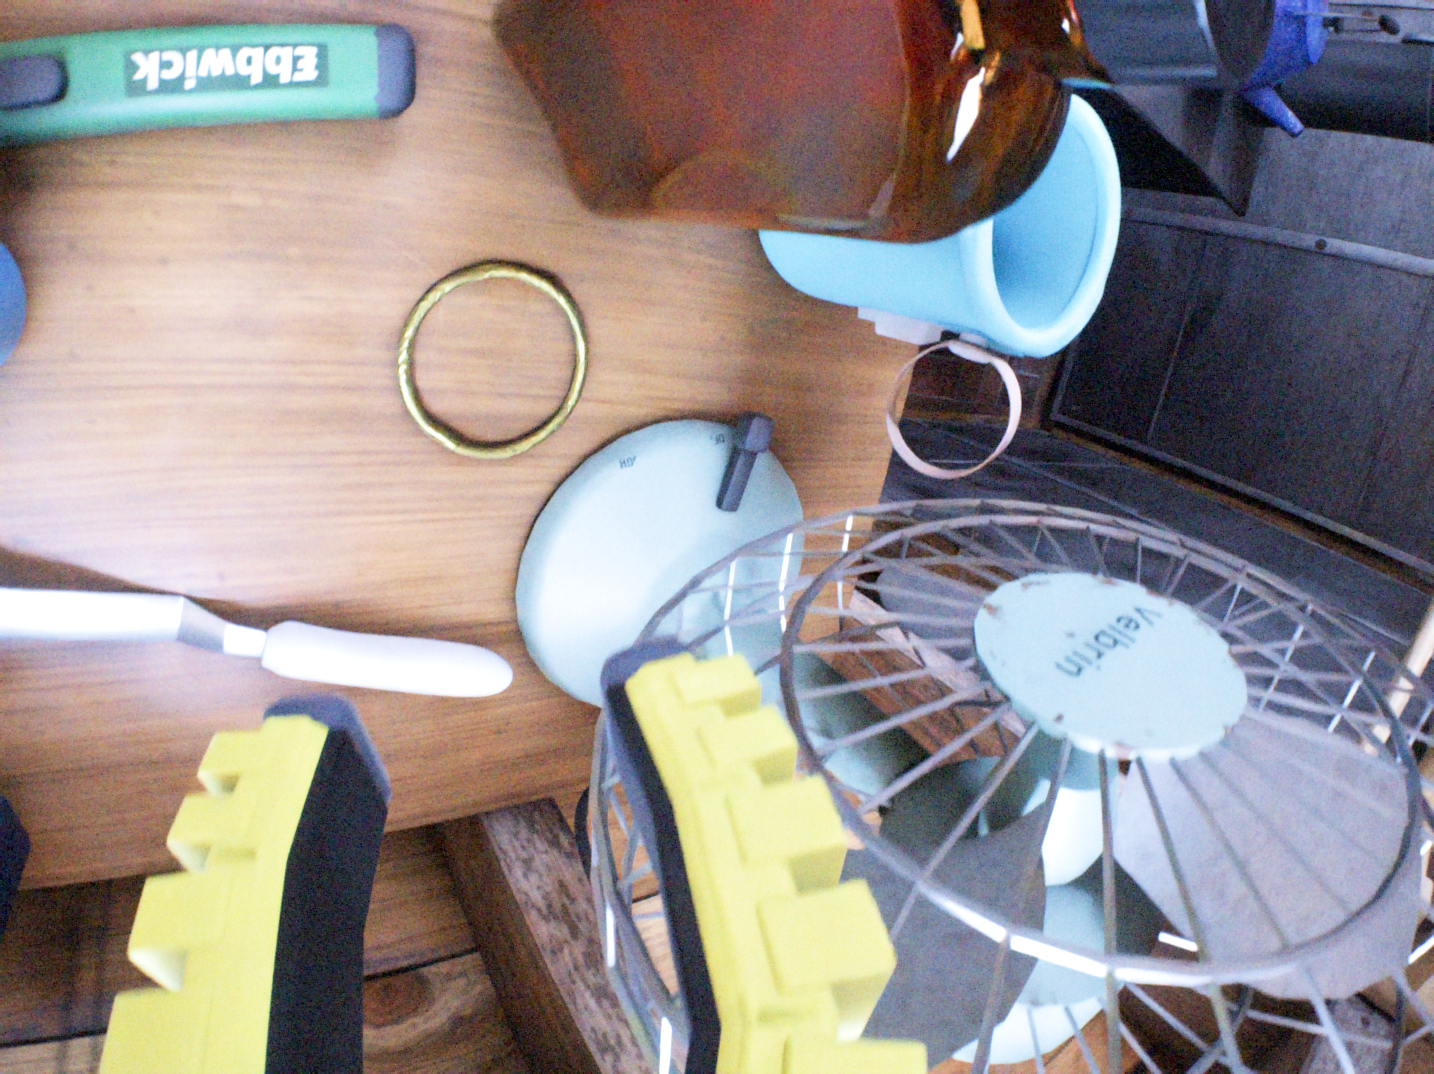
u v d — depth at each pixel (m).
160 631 0.211
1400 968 0.100
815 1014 0.053
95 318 0.166
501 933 0.333
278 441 0.213
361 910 0.077
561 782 0.350
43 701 0.196
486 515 0.267
